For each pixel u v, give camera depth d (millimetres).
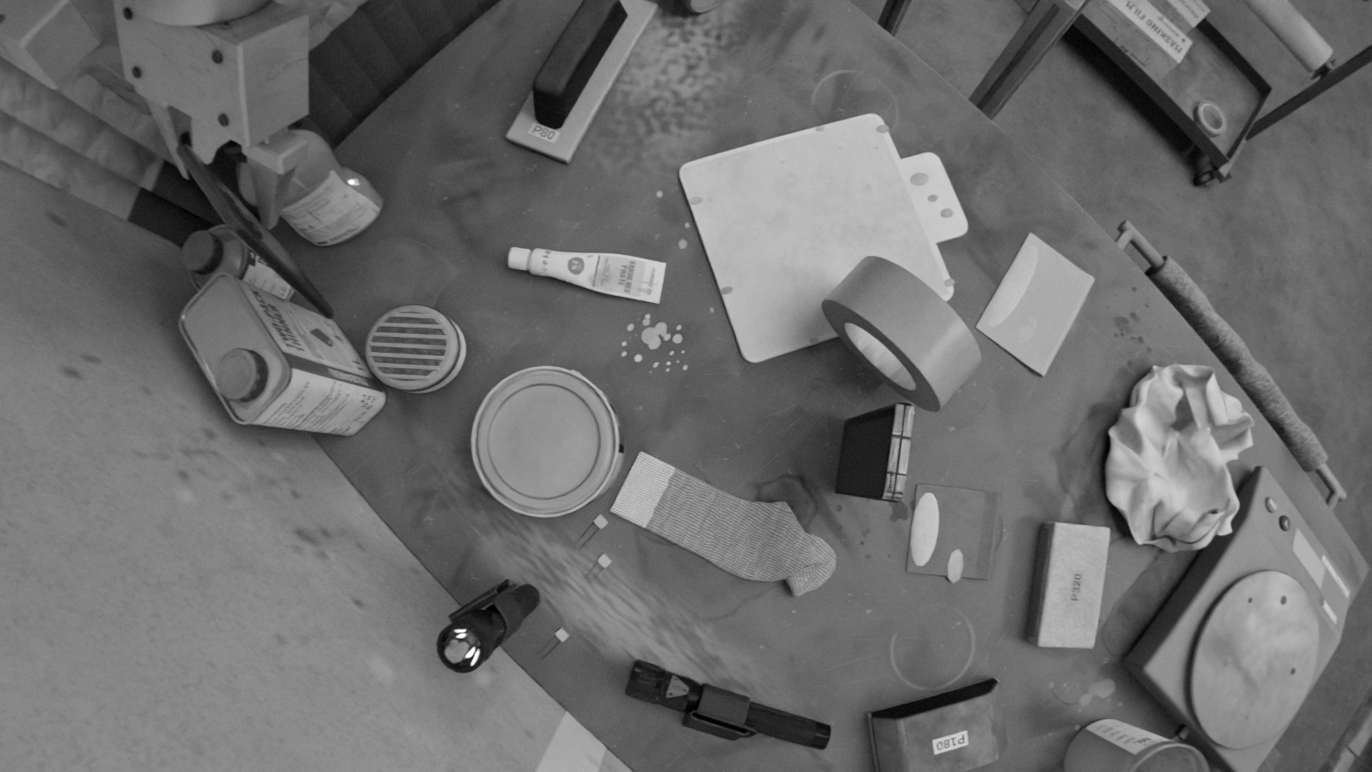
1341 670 1415
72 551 234
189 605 283
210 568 320
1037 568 570
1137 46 1446
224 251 505
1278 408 623
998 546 577
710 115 624
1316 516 582
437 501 577
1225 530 517
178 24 219
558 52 566
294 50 258
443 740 379
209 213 611
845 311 505
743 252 602
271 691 288
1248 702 502
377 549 523
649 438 586
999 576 574
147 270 514
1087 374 598
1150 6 1404
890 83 632
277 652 316
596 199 612
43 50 148
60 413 287
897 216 608
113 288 434
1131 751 468
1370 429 1504
